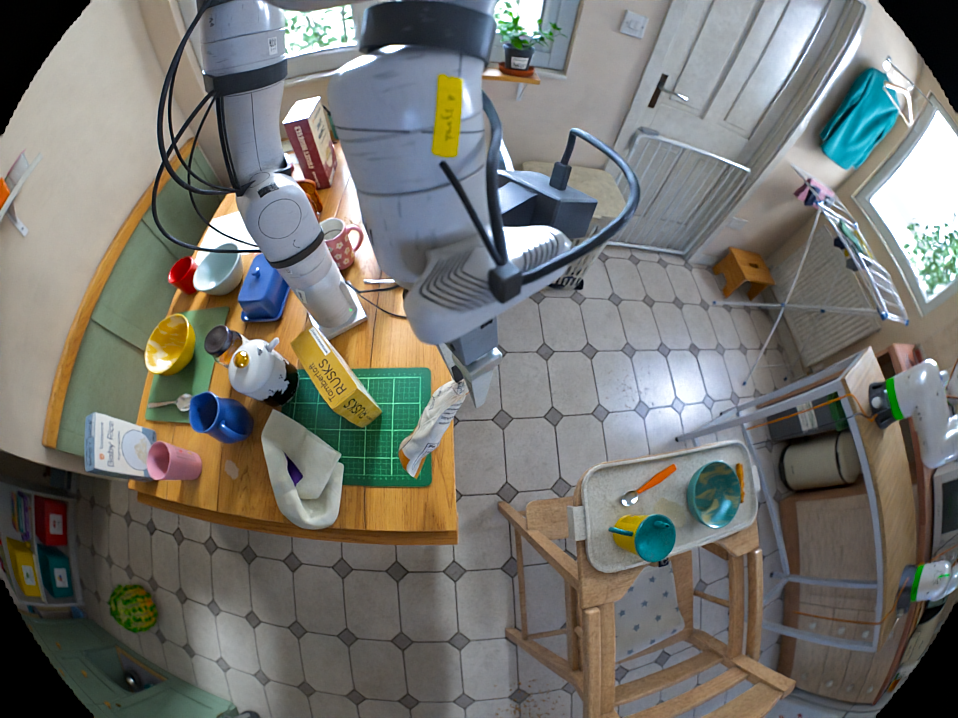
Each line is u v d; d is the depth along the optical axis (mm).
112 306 552
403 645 897
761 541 1117
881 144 579
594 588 426
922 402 309
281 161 323
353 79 81
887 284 807
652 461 517
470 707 793
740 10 459
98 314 495
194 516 436
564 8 613
